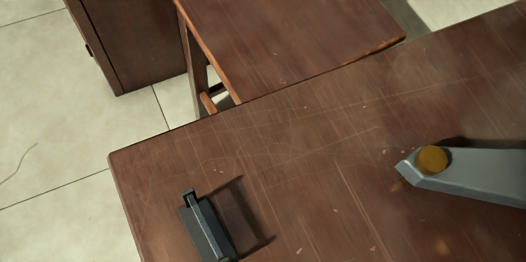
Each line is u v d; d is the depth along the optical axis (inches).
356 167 14.83
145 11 41.48
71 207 47.08
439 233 14.13
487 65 16.82
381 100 15.91
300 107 15.59
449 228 14.21
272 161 14.72
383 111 15.74
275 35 28.10
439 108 15.94
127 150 14.55
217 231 13.55
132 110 51.96
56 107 51.50
